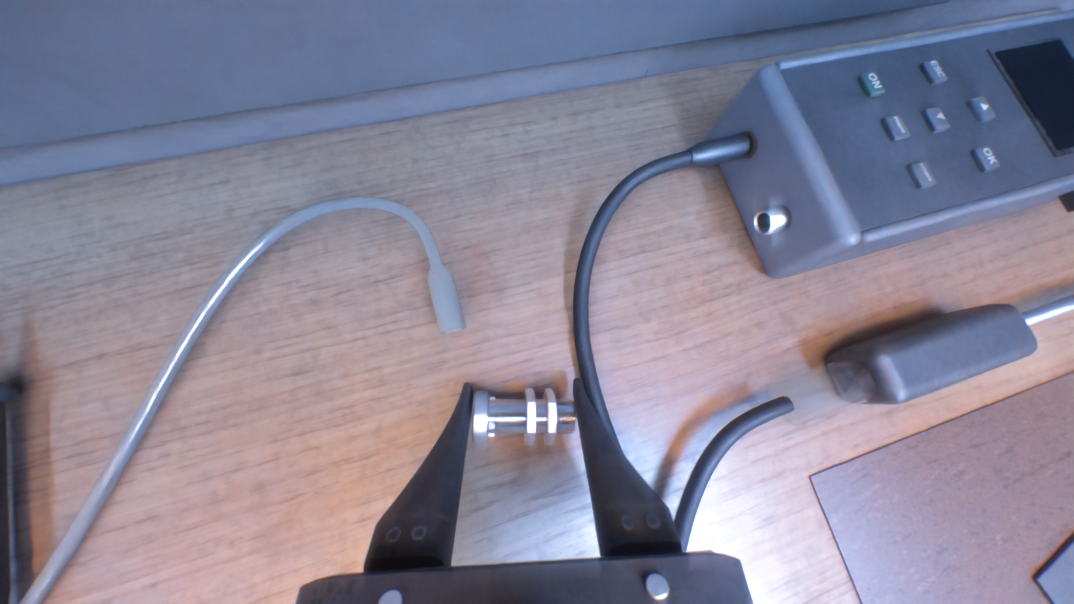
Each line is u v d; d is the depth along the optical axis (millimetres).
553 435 169
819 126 184
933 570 192
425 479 132
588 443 148
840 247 174
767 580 183
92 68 142
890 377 180
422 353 191
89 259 184
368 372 186
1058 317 238
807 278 225
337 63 167
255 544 164
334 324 189
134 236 189
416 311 195
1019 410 218
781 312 218
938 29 288
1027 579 196
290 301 189
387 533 115
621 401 196
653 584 97
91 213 189
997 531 200
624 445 191
